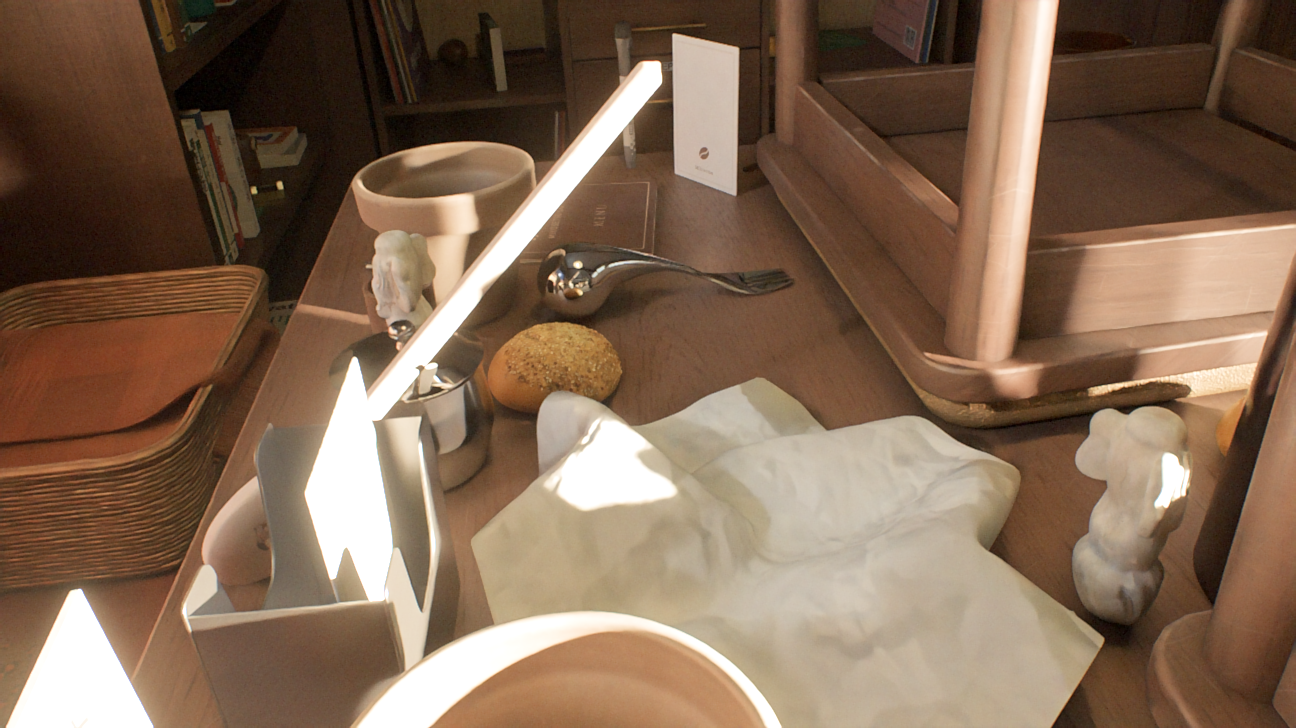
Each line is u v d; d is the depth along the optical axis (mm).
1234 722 301
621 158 937
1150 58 800
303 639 308
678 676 275
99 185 1184
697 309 660
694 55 820
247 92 1897
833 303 657
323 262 758
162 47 1251
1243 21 791
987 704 337
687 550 422
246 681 315
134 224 1212
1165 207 648
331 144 1961
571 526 411
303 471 401
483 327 652
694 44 816
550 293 631
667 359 604
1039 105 429
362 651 313
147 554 835
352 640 310
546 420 480
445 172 680
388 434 396
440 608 387
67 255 1222
